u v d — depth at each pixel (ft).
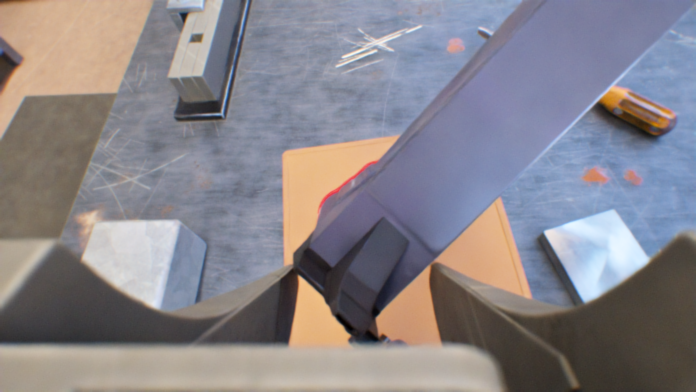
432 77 1.478
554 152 1.275
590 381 0.168
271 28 1.701
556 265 1.086
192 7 1.516
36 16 6.277
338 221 0.420
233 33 1.651
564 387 0.183
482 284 0.341
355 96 1.472
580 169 1.237
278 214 1.271
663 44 1.441
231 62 1.569
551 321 0.198
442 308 0.419
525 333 0.221
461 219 0.418
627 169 1.221
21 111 5.258
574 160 1.254
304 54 1.605
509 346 0.245
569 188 1.211
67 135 4.960
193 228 1.278
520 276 1.096
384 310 1.090
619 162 1.235
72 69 5.578
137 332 0.166
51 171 4.714
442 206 0.416
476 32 1.565
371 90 1.478
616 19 0.388
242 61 1.622
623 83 1.377
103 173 1.421
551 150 1.280
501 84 0.397
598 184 1.207
